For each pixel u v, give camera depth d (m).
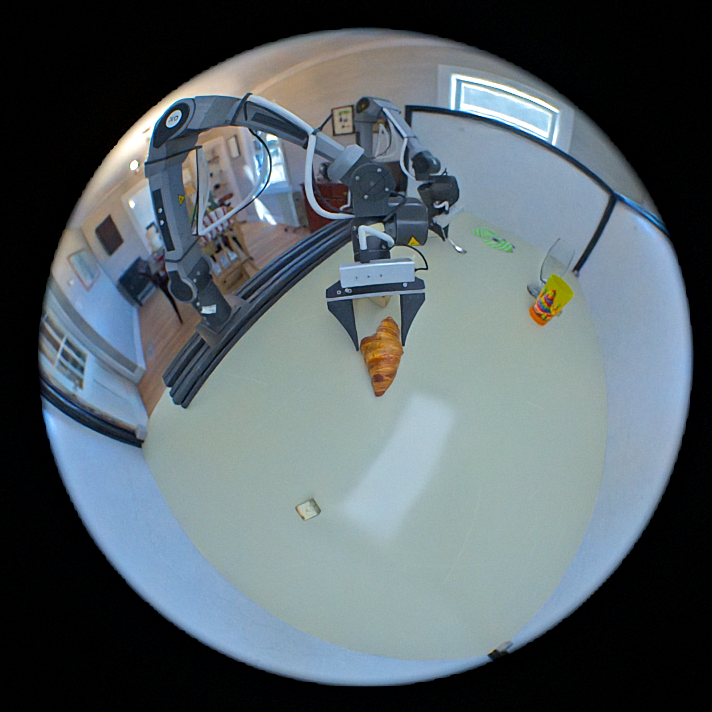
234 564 0.155
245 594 0.119
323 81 0.483
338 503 0.232
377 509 0.227
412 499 0.232
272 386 0.324
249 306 0.363
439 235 0.511
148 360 1.364
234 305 0.363
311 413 0.301
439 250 0.531
